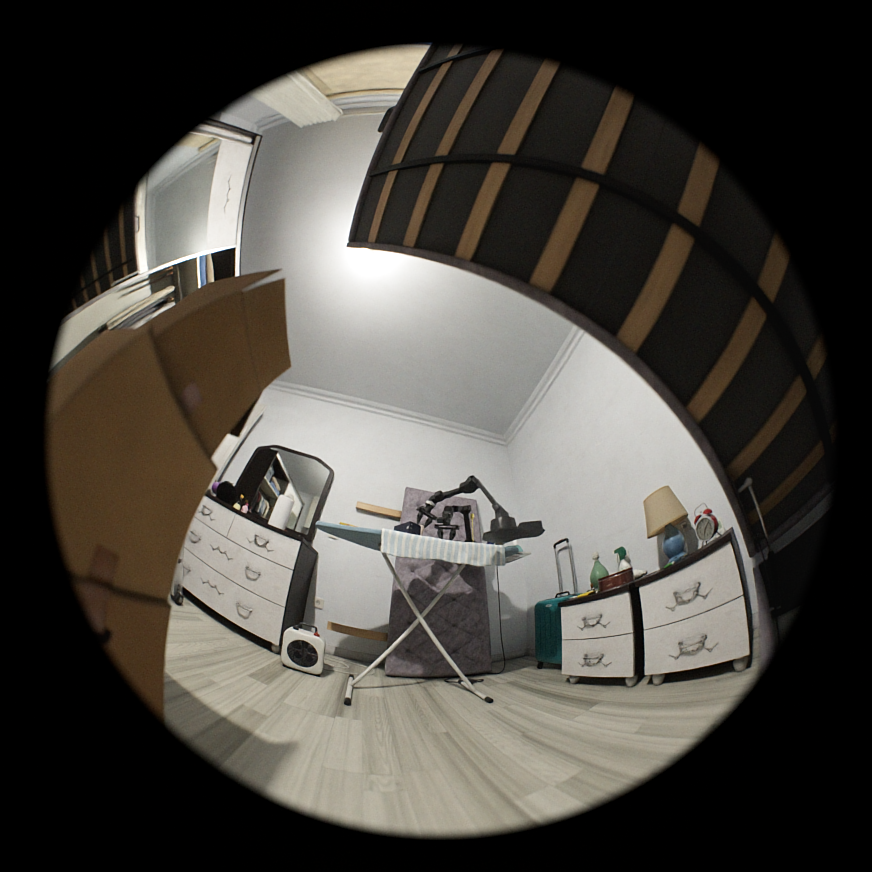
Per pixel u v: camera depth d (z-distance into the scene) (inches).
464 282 59.35
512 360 79.96
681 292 6.49
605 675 12.62
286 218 33.92
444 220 16.11
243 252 38.15
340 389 94.19
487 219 13.57
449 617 44.86
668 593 12.63
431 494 77.28
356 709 12.30
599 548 42.02
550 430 78.76
